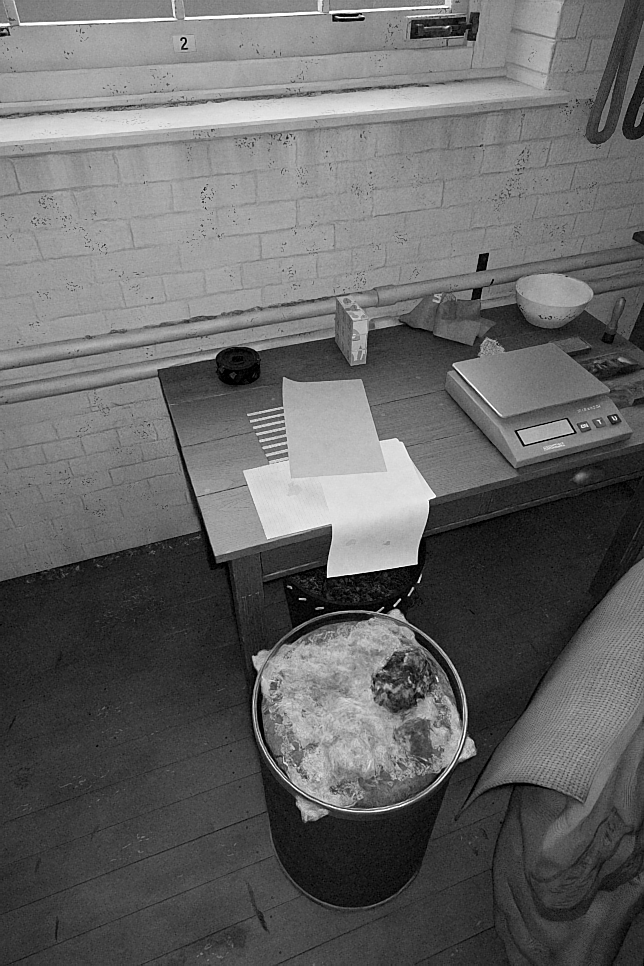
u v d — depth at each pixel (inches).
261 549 48.73
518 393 57.36
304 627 50.48
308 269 69.12
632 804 42.95
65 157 54.48
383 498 51.83
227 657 74.83
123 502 81.50
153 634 77.13
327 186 63.91
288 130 57.59
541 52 64.29
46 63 57.13
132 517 83.71
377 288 71.56
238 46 61.28
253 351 65.31
